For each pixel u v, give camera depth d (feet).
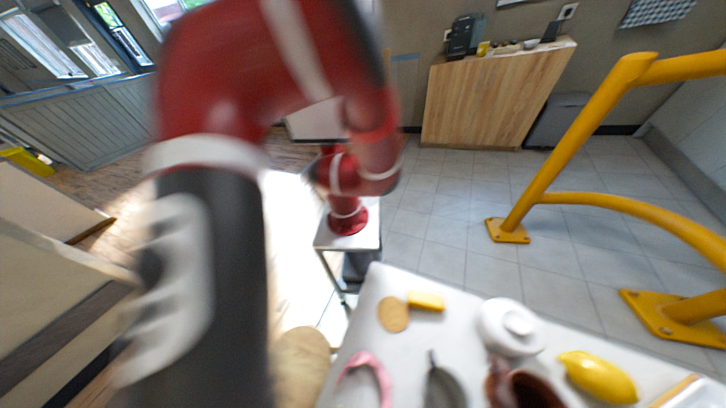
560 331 1.700
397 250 5.137
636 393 1.301
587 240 4.620
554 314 3.762
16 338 3.448
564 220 5.039
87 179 11.287
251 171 0.600
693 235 3.212
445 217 5.647
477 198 5.960
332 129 1.855
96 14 13.741
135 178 10.600
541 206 5.421
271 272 0.546
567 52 5.213
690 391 1.323
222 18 0.555
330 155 1.913
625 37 5.635
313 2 0.521
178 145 0.521
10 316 3.353
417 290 1.917
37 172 12.078
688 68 2.491
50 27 15.979
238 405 0.399
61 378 3.956
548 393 1.189
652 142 6.328
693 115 5.326
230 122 0.598
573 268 4.255
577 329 3.585
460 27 5.769
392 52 7.708
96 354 4.261
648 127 6.469
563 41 5.497
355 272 3.766
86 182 11.034
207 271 0.430
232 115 0.608
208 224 0.460
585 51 6.000
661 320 3.475
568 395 1.466
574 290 3.984
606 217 4.942
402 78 8.124
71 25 14.787
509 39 6.354
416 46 7.306
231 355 0.410
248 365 0.427
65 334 3.812
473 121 6.956
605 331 3.530
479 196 6.003
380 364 1.658
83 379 4.192
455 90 6.561
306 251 5.585
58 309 3.713
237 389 0.404
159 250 0.410
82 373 4.158
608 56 5.924
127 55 15.132
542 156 6.798
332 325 4.152
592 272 4.162
